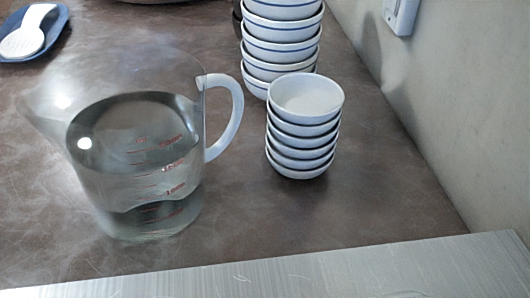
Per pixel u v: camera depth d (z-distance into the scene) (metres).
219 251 0.484
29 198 0.532
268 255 0.482
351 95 0.723
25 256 0.470
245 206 0.534
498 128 0.462
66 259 0.469
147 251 0.481
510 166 0.448
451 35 0.533
